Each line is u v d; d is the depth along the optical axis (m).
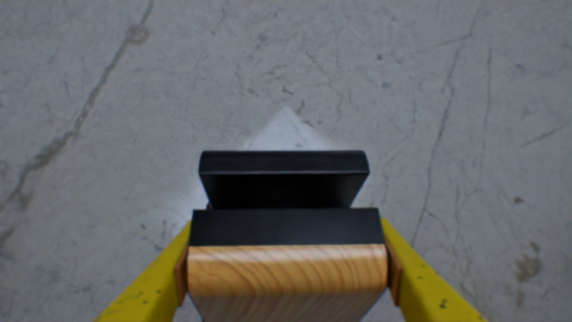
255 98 0.345
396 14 0.387
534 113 0.361
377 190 0.325
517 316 0.299
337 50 0.368
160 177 0.315
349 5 0.386
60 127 0.322
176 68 0.349
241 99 0.343
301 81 0.354
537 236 0.322
